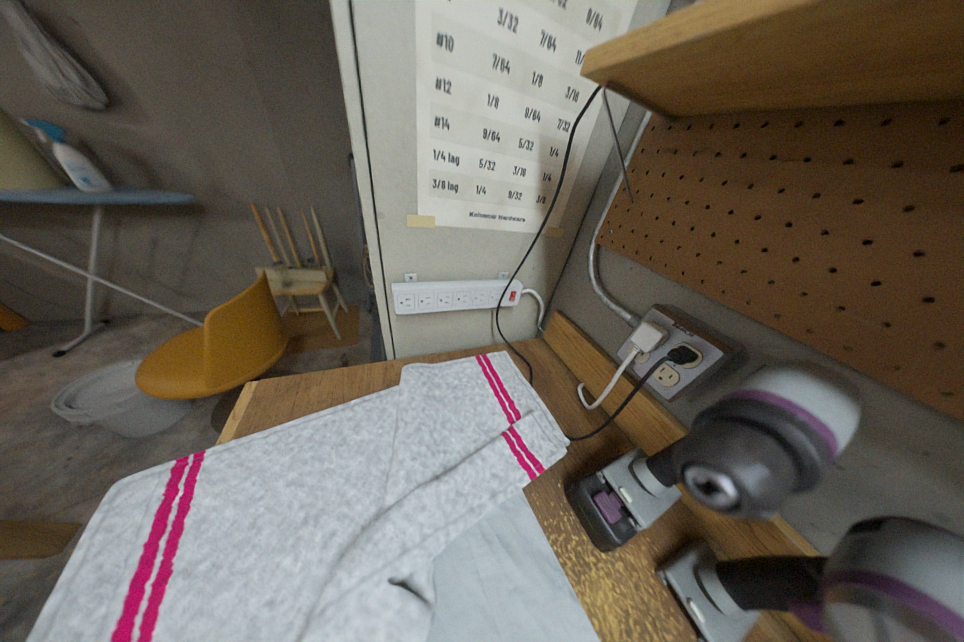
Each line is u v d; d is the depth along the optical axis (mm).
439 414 353
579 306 481
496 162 313
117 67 902
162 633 160
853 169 162
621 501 251
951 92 121
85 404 814
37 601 583
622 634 203
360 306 2028
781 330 208
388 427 326
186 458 252
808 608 144
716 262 247
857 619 107
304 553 209
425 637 172
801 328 196
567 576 231
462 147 286
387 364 427
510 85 261
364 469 277
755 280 220
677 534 276
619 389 388
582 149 343
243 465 257
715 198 240
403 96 235
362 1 185
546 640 194
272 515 227
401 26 203
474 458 296
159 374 756
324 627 161
